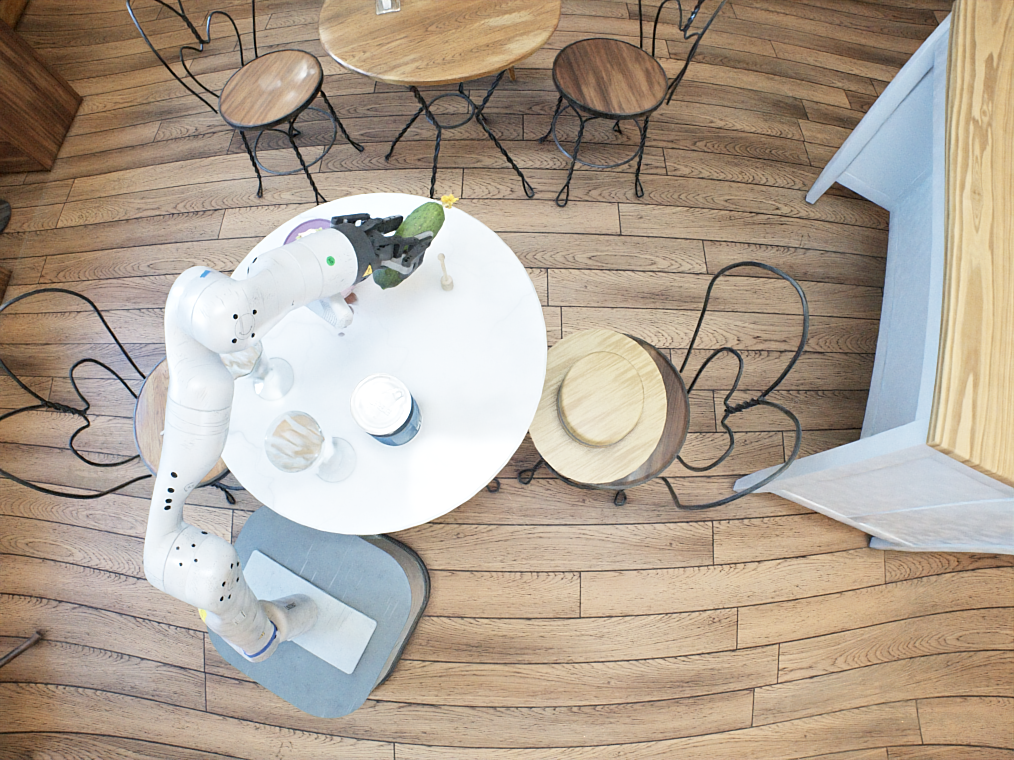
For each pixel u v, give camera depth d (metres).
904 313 1.367
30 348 1.658
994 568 1.424
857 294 1.728
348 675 1.107
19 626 1.360
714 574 1.457
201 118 1.966
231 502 1.505
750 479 1.414
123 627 1.376
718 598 1.435
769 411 1.601
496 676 1.376
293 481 0.806
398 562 1.216
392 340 0.875
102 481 1.517
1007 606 1.386
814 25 2.194
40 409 1.587
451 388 0.852
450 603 1.438
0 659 1.264
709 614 1.422
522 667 1.384
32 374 1.627
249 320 0.463
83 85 2.081
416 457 0.819
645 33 2.102
